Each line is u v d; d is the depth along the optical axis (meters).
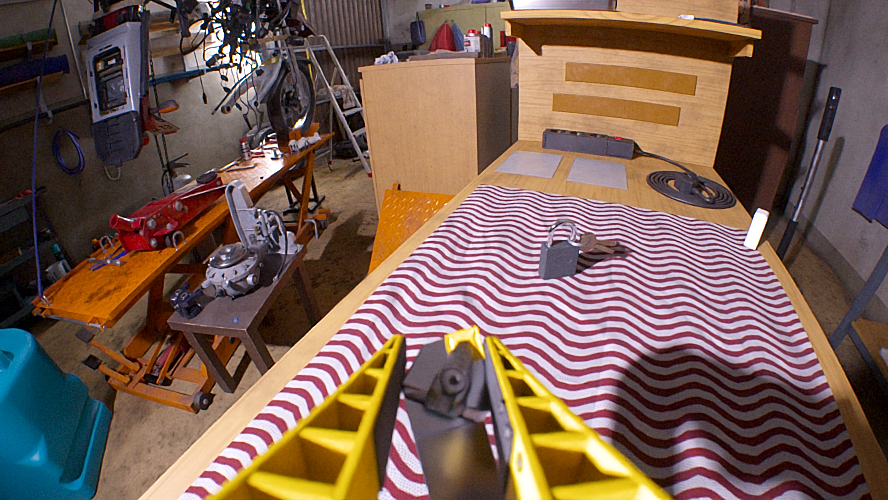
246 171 1.914
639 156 0.746
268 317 1.474
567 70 0.738
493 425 0.090
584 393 0.230
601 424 0.206
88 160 1.830
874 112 1.097
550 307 0.318
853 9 1.131
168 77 2.025
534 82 0.790
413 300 0.341
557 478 0.062
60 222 1.700
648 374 0.236
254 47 1.953
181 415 1.033
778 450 0.153
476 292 0.346
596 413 0.214
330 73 4.098
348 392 0.083
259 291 1.054
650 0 0.569
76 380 0.836
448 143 1.572
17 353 0.609
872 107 1.110
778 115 1.150
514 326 0.300
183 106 2.492
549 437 0.062
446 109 1.489
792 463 0.142
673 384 0.223
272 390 0.246
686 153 0.697
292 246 1.277
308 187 2.253
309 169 2.262
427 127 1.567
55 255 1.630
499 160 0.729
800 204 0.931
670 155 0.719
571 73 0.738
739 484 0.144
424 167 1.683
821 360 0.204
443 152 1.605
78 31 1.481
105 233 2.060
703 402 0.203
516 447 0.063
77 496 0.628
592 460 0.058
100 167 1.932
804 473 0.133
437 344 0.117
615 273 0.355
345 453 0.061
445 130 1.544
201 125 2.712
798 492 0.125
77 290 0.860
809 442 0.149
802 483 0.129
